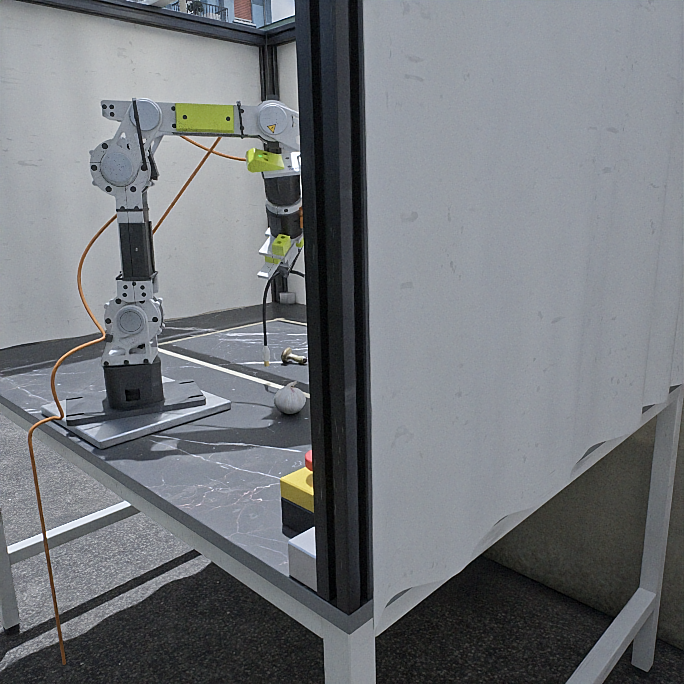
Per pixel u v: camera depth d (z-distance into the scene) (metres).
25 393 1.112
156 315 0.942
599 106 0.646
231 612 1.572
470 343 0.518
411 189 0.461
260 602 1.608
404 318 0.479
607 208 0.719
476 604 1.580
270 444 0.857
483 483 0.595
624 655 1.395
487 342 0.556
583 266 0.670
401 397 0.492
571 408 0.699
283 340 1.473
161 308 0.977
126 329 0.930
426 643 1.447
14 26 1.373
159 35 1.620
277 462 0.798
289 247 0.988
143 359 0.948
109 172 0.876
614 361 0.818
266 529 0.638
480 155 0.491
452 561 0.549
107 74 1.535
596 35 0.616
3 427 2.905
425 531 0.532
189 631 1.506
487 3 0.469
